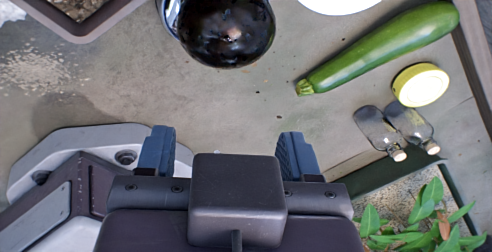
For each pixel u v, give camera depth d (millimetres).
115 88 536
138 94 549
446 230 718
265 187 160
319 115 649
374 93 638
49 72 502
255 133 648
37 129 559
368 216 695
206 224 152
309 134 674
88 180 491
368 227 710
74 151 531
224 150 659
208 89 570
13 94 517
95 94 537
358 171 751
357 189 727
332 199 189
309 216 179
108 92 538
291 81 591
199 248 160
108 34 485
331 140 695
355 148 721
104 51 498
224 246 160
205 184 159
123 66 516
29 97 523
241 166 169
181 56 524
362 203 753
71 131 554
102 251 156
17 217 527
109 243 159
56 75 507
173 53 519
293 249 163
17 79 504
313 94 616
